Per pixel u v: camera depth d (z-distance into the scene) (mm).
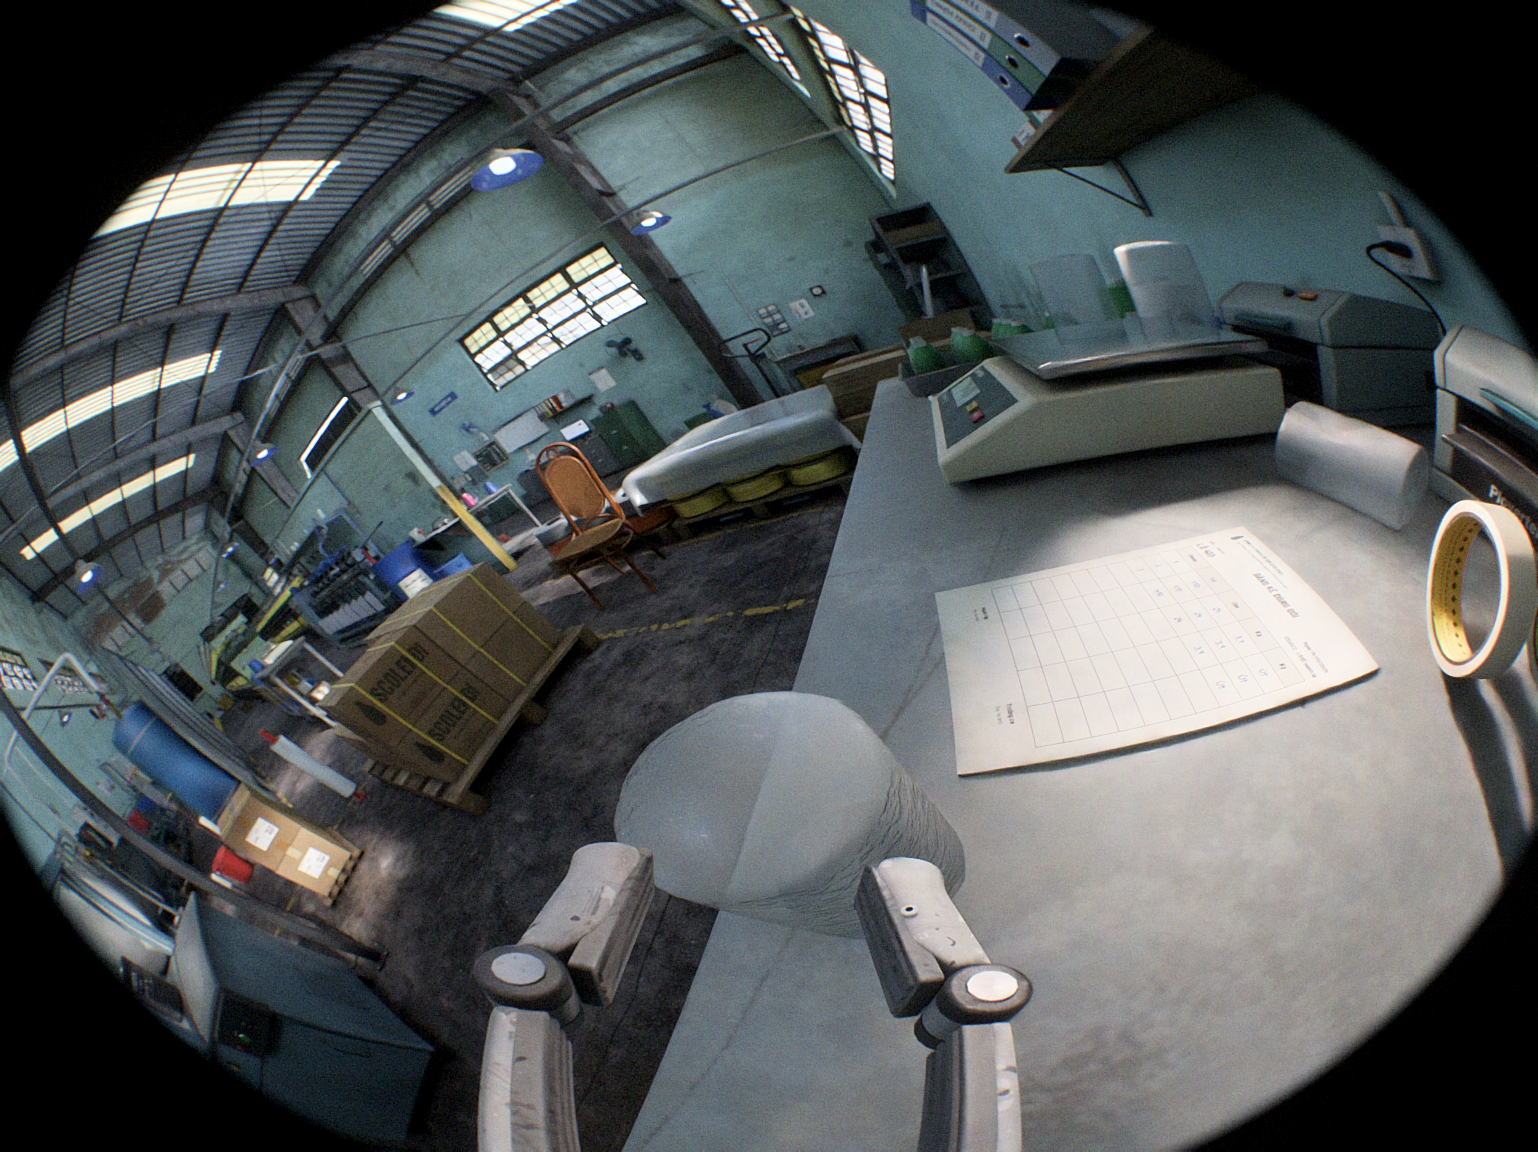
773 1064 87
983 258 1999
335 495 3938
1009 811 160
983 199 1275
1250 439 282
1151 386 277
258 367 6419
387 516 4009
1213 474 273
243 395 7045
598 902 55
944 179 1478
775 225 4209
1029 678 210
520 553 4775
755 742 1264
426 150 2797
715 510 2740
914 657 259
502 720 1644
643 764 1343
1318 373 206
